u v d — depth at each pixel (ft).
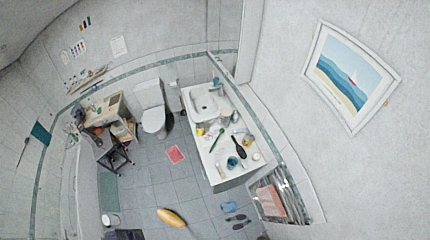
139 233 3.474
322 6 0.602
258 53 2.334
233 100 4.293
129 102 5.921
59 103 3.032
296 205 1.690
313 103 1.466
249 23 1.788
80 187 2.937
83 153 4.102
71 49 2.031
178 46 4.828
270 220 2.874
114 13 2.285
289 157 2.229
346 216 0.732
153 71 5.267
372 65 0.387
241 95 3.648
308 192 1.703
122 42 3.479
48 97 2.230
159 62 5.048
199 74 6.411
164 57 4.959
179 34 4.382
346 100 0.874
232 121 3.830
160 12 3.245
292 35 1.345
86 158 4.261
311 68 1.276
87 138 4.814
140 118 7.109
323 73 1.110
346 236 0.553
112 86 4.719
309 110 1.577
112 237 2.400
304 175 1.828
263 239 3.340
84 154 4.172
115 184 4.763
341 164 1.046
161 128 5.524
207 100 4.923
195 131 3.688
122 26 2.937
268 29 1.747
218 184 3.009
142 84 5.230
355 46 0.500
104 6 1.774
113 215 3.546
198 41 4.961
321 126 1.397
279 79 2.047
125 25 2.978
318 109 1.397
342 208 0.865
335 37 0.696
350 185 0.827
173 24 3.907
